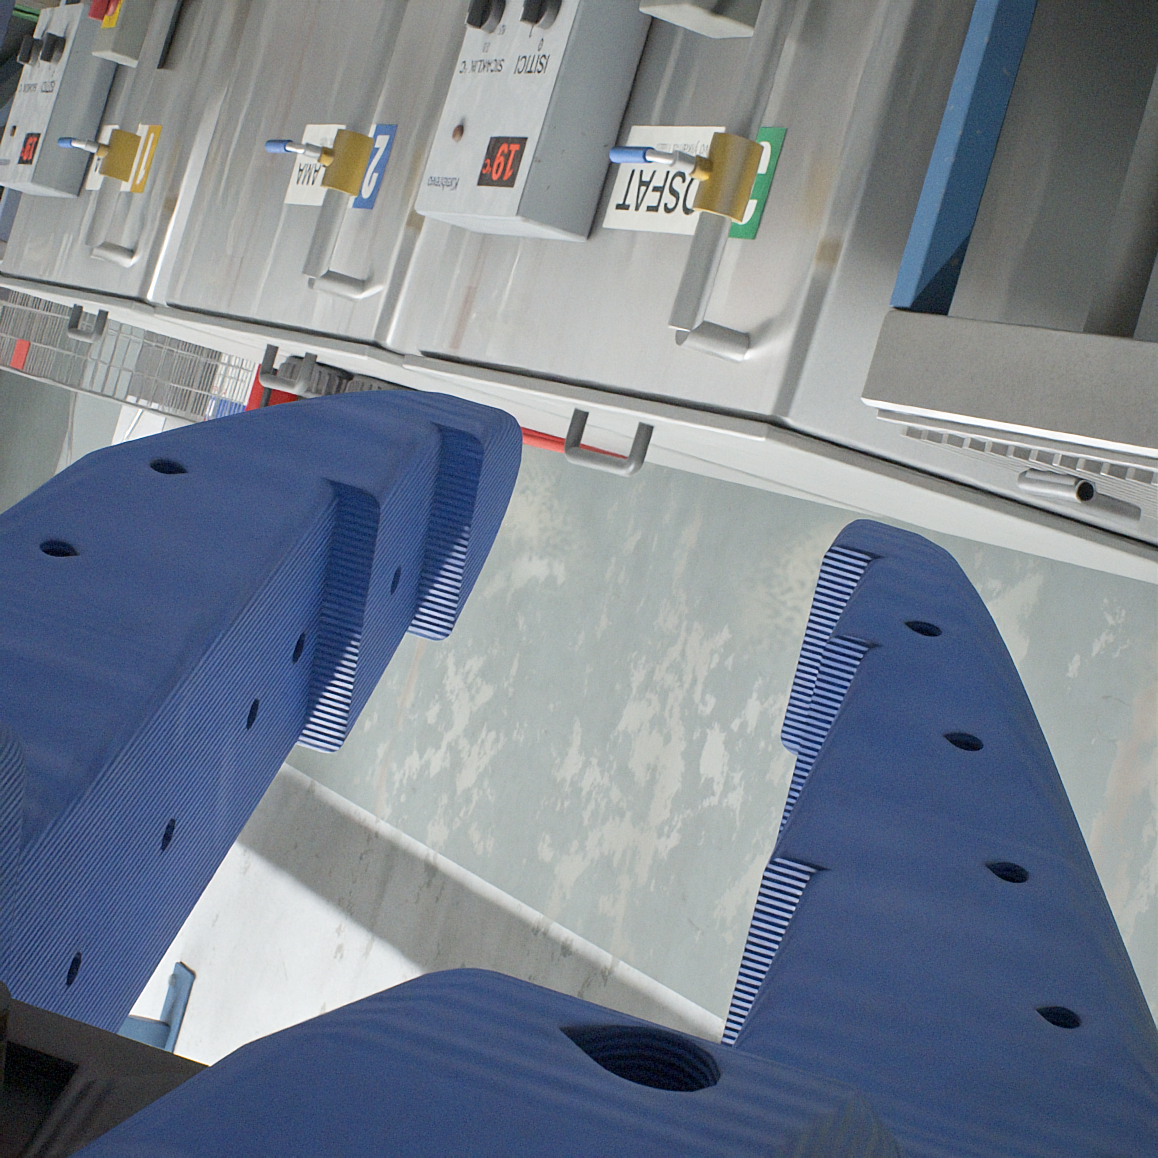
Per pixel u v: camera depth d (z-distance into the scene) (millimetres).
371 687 158
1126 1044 120
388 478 151
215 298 3799
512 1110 88
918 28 2453
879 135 2453
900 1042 116
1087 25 2507
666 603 4318
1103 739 3332
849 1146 92
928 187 2335
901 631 146
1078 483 2187
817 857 128
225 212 3853
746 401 2500
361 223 3404
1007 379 2163
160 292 4111
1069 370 2096
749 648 4077
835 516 3964
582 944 4284
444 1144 86
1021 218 2507
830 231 2456
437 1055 90
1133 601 3346
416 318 3289
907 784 134
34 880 119
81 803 122
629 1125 89
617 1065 96
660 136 2770
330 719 155
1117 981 124
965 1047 117
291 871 5298
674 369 2630
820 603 156
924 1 2452
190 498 145
